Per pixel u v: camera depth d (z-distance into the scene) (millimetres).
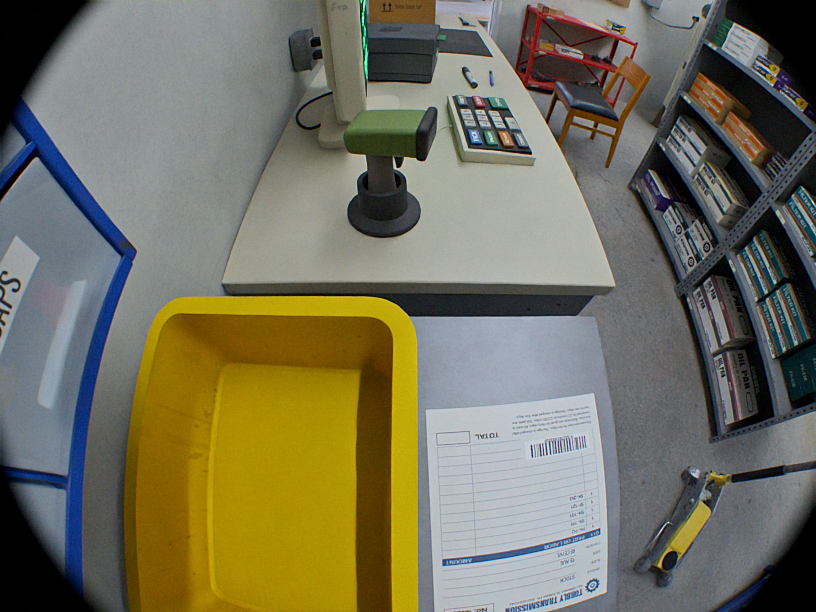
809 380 630
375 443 343
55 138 125
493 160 595
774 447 1034
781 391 750
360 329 297
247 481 311
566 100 1737
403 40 659
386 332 286
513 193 562
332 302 282
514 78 834
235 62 398
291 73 652
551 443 344
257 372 376
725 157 1171
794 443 1011
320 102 727
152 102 242
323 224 518
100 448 190
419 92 748
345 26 330
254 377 373
